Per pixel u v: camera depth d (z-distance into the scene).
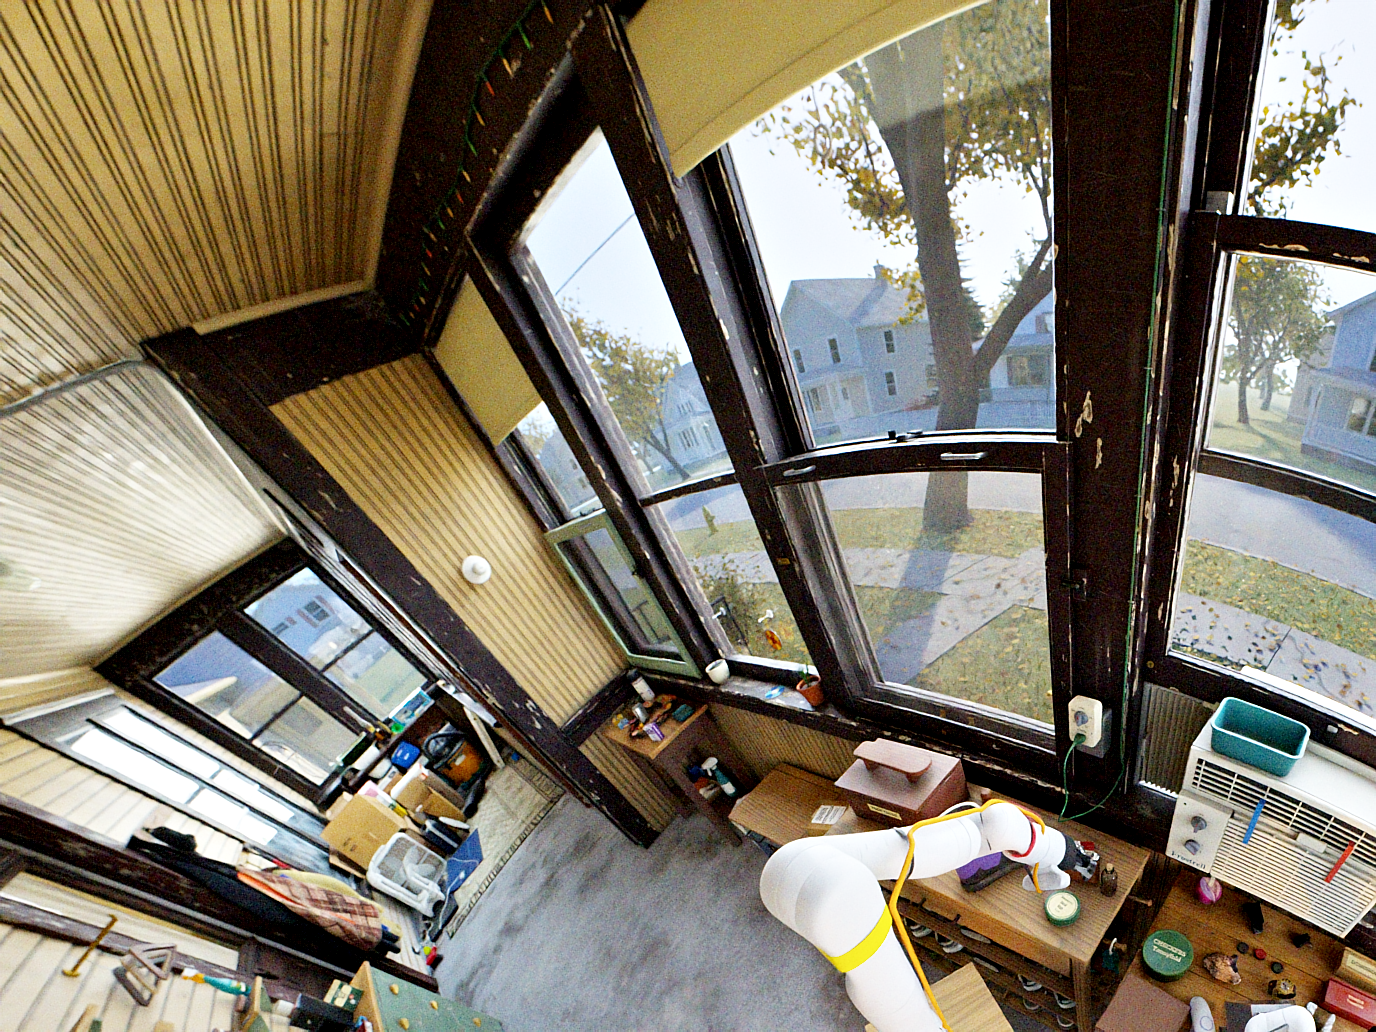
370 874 1.380
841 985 1.913
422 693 1.899
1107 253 0.243
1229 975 1.156
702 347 0.362
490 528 0.690
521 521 0.772
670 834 2.236
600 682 1.481
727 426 0.519
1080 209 0.201
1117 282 0.273
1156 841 1.254
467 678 0.918
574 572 1.049
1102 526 0.607
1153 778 1.160
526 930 1.929
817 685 1.269
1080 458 0.512
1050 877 0.815
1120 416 0.437
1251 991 1.182
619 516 0.772
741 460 0.595
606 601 1.171
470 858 2.153
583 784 1.643
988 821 0.637
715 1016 1.817
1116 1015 1.060
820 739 1.557
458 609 0.742
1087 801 1.178
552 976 1.824
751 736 1.766
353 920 1.073
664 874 2.118
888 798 1.080
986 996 1.133
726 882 2.105
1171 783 1.146
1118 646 0.812
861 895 0.405
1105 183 0.174
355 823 1.368
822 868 0.378
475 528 0.646
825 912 0.377
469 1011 1.451
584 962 1.873
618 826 2.027
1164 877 1.406
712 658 1.381
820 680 1.275
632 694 1.667
